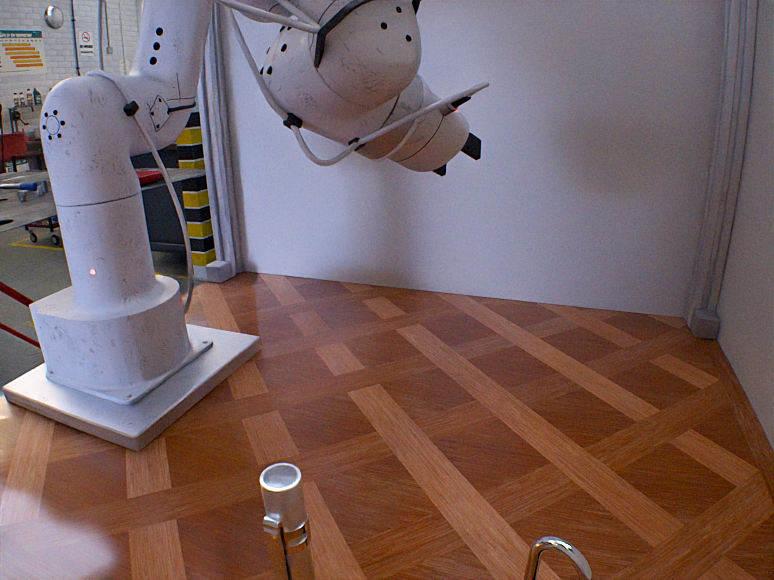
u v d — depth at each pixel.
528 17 0.553
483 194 0.644
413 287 0.723
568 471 0.362
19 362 2.248
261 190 0.753
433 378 0.496
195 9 0.458
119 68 7.538
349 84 0.304
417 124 0.366
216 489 0.352
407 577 0.281
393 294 0.708
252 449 0.397
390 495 0.347
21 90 5.949
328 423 0.430
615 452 0.379
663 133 0.546
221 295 0.717
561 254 0.636
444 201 0.665
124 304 0.440
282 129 0.708
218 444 0.402
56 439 0.398
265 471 0.166
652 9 0.504
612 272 0.621
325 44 0.291
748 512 0.302
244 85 0.704
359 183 0.697
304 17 0.280
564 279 0.646
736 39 0.460
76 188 0.396
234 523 0.321
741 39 0.463
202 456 0.387
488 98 0.601
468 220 0.663
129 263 0.438
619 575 0.270
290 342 0.576
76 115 0.376
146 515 0.324
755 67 0.458
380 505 0.338
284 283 0.758
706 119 0.524
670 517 0.309
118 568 0.279
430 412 0.443
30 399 0.428
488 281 0.682
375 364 0.525
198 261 3.276
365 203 0.704
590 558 0.285
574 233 0.622
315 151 0.702
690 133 0.535
